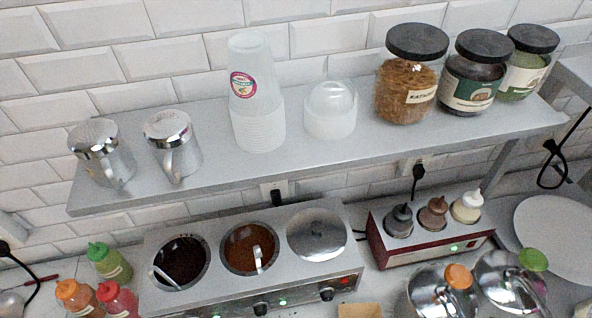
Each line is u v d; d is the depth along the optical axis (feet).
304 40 2.138
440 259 3.199
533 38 1.950
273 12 1.968
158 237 2.777
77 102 2.139
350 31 2.156
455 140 1.992
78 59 1.941
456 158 3.438
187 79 2.178
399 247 2.811
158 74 2.111
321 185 3.319
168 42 1.977
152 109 2.254
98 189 1.838
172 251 2.825
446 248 3.004
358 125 2.097
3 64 1.882
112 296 2.563
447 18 2.232
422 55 1.716
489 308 2.487
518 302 2.363
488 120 2.092
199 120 2.170
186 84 2.201
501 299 2.381
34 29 1.780
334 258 2.616
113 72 2.041
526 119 2.088
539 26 2.032
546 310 2.199
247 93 1.674
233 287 2.494
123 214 3.046
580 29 2.518
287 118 2.158
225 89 2.288
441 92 2.095
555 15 2.381
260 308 2.651
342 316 2.830
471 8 2.208
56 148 2.367
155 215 3.144
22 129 2.208
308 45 2.170
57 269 3.247
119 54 1.971
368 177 3.376
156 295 2.473
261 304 2.667
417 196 3.662
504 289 2.418
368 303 2.838
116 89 2.130
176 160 1.762
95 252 2.784
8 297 3.049
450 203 3.077
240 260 2.812
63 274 3.213
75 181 1.878
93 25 1.824
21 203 2.688
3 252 2.737
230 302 2.560
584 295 2.777
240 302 2.599
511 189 3.685
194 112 2.222
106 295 2.559
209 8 1.880
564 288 2.818
